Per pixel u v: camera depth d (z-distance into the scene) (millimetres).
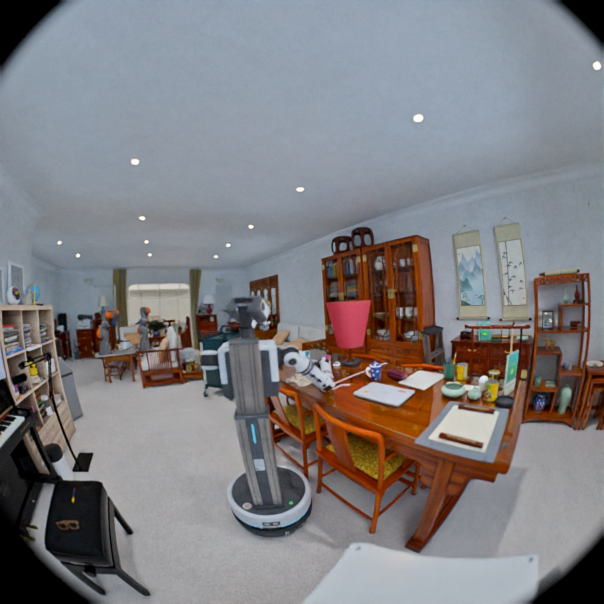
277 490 890
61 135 618
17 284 924
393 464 974
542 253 1513
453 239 2370
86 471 838
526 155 1168
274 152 1560
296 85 906
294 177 1988
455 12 290
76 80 345
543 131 799
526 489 632
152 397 2714
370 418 983
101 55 311
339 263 3483
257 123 1201
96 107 607
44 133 491
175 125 1045
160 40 414
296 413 1723
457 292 2379
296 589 412
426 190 2224
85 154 926
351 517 951
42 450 499
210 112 1018
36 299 1159
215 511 957
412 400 1106
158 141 1143
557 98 442
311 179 2046
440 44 512
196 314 6635
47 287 3205
